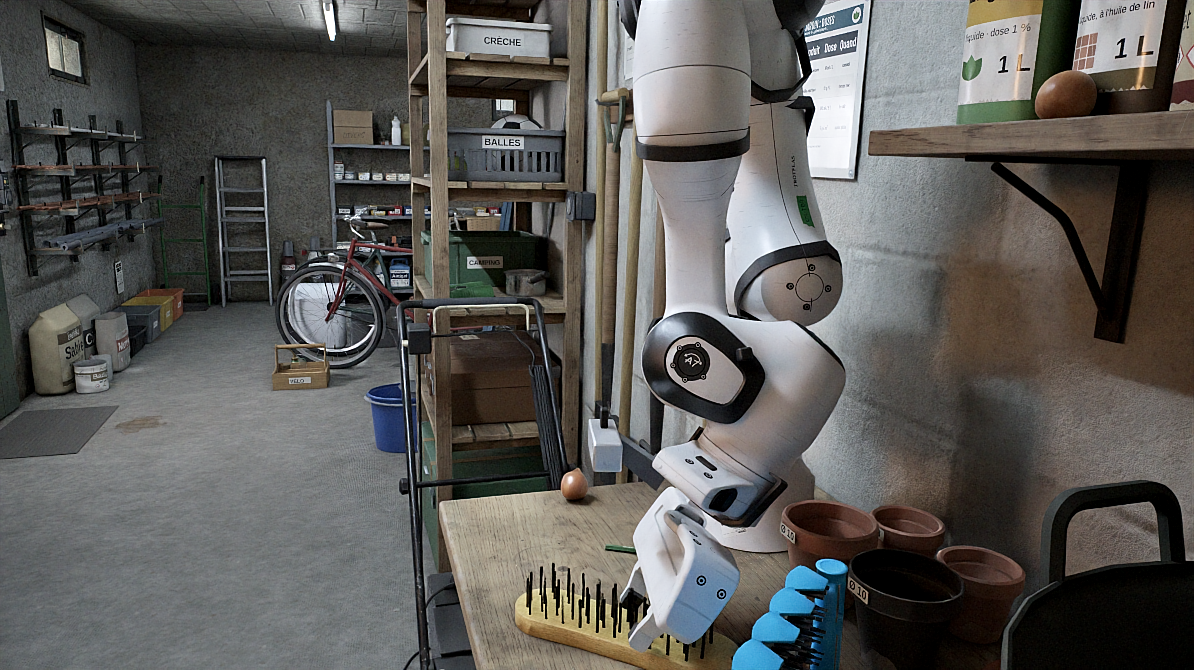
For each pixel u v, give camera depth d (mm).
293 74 7225
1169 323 659
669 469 676
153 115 6978
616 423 1903
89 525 2849
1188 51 485
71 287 5059
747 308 900
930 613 682
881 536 864
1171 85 536
